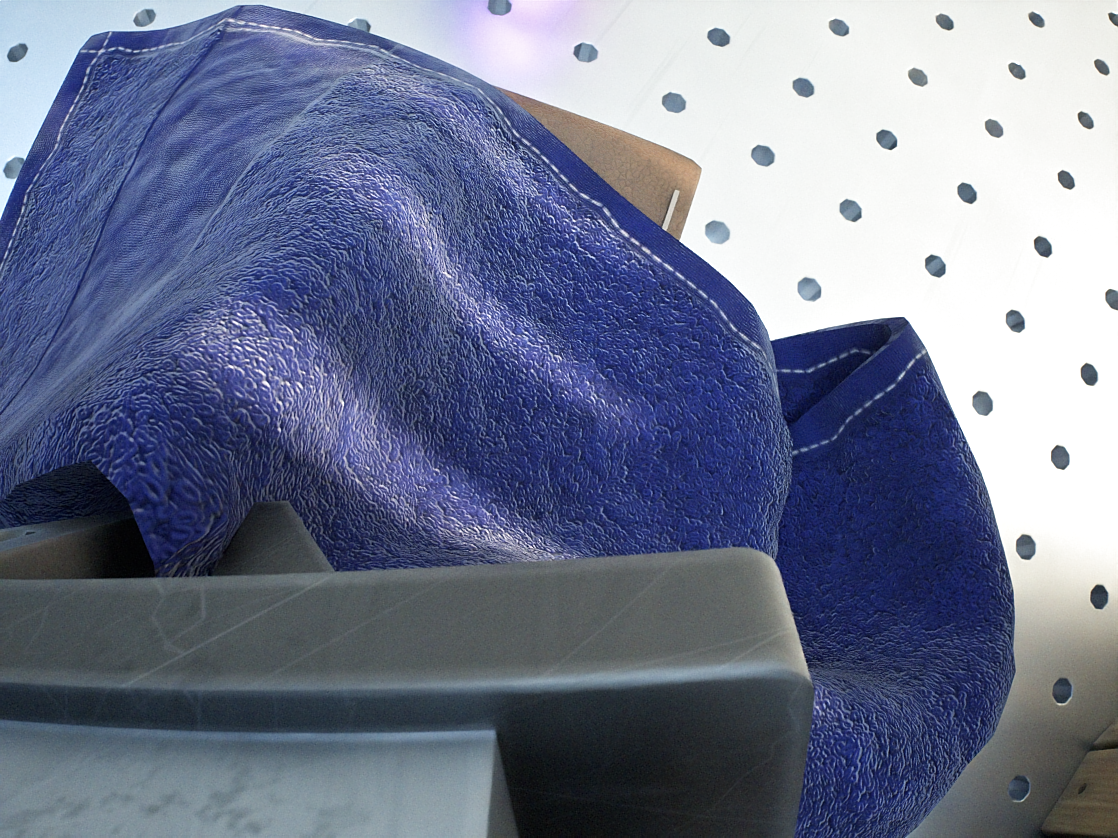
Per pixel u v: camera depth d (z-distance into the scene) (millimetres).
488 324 149
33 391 131
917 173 211
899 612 157
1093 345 206
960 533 153
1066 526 193
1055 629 187
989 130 223
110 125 177
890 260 204
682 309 167
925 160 212
